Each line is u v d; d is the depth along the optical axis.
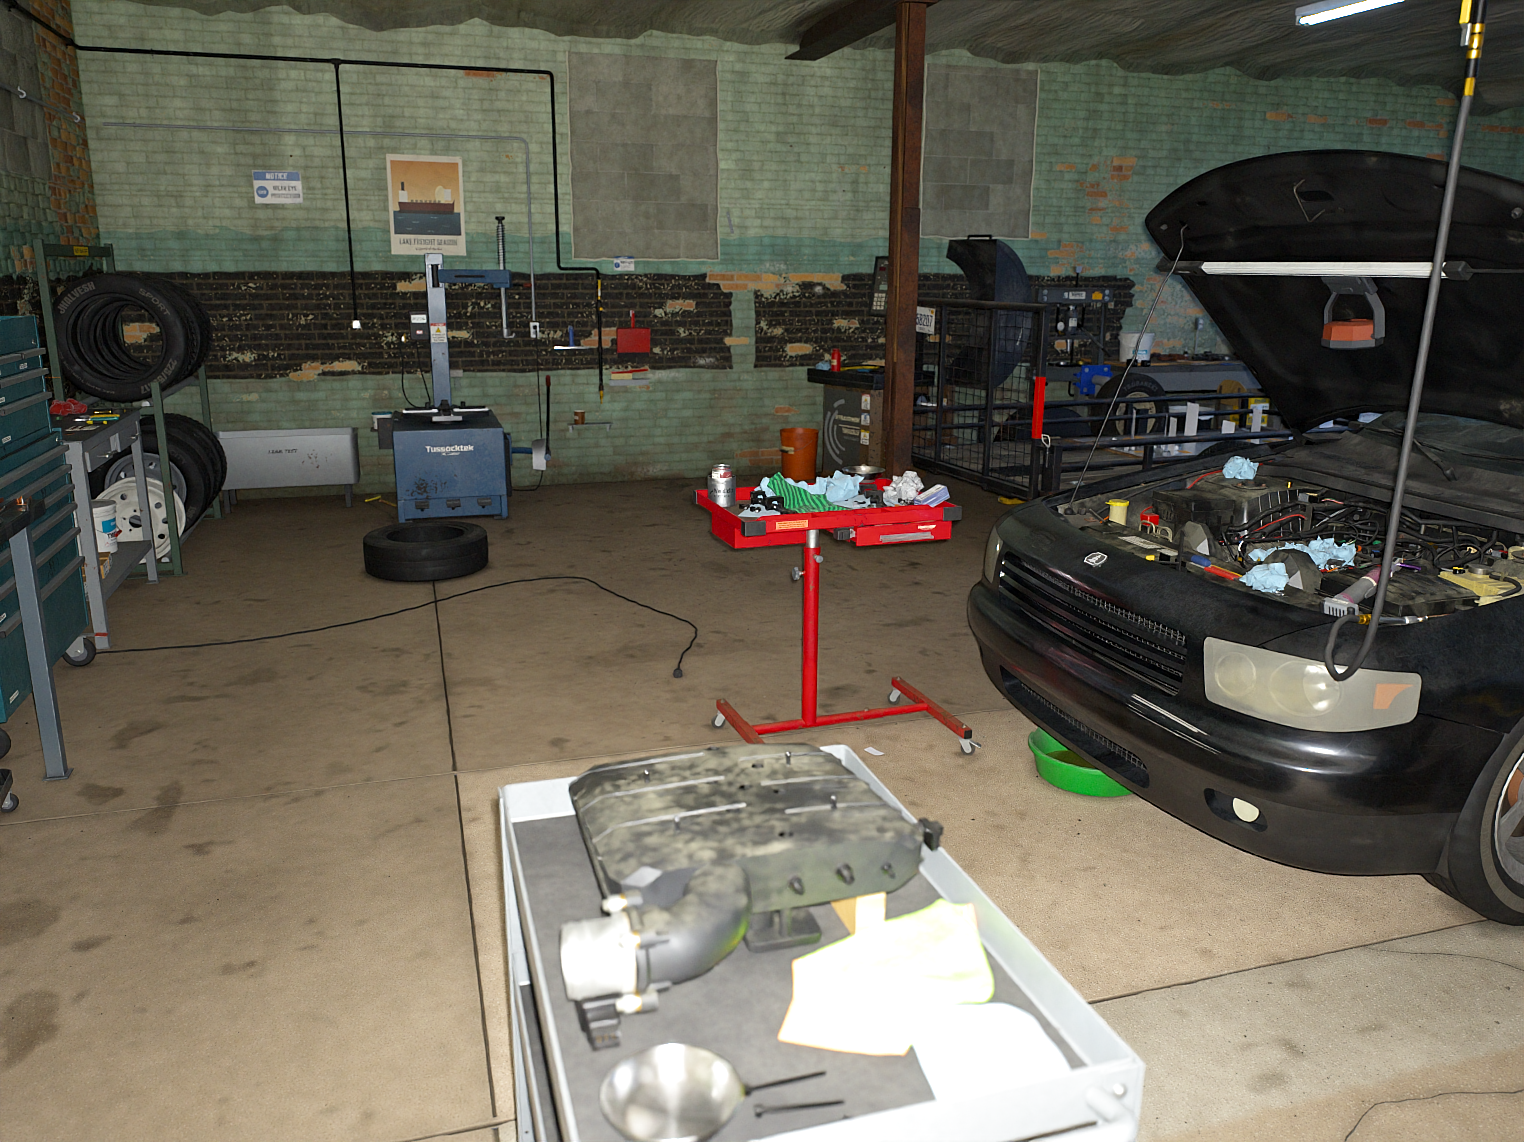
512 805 1.720
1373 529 3.821
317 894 3.020
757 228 8.642
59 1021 2.504
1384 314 3.398
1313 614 2.755
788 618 5.414
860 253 8.925
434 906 2.969
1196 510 3.930
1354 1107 2.275
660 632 5.195
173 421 6.984
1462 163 10.401
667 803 1.462
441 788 3.637
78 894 3.009
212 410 7.833
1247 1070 2.379
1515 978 2.692
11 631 3.758
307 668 4.701
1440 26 7.871
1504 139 10.475
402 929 2.865
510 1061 2.393
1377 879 3.129
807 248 8.793
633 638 5.109
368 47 7.588
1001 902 3.007
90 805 3.502
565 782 1.737
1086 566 3.296
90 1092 2.290
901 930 1.422
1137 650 3.040
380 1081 2.331
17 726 4.091
